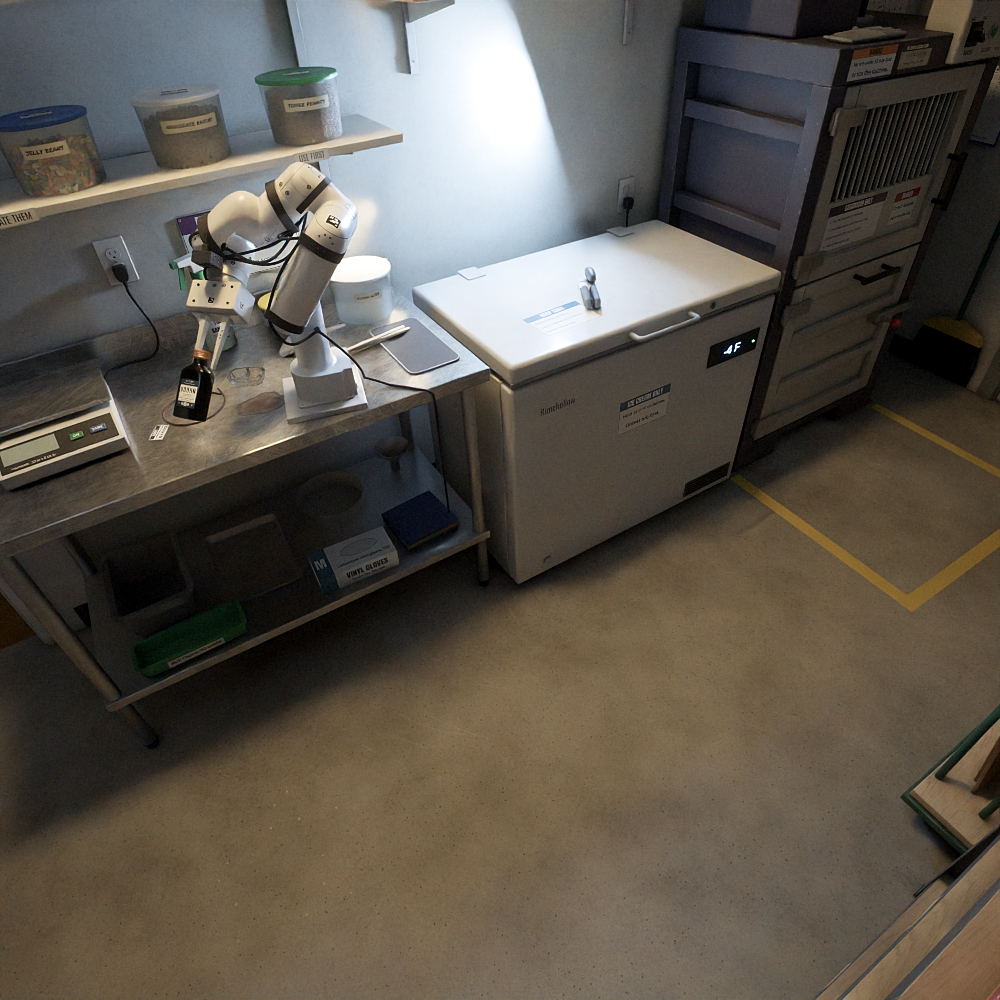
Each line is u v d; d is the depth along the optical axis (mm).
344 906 1526
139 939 1483
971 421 2831
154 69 1444
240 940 1478
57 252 1543
